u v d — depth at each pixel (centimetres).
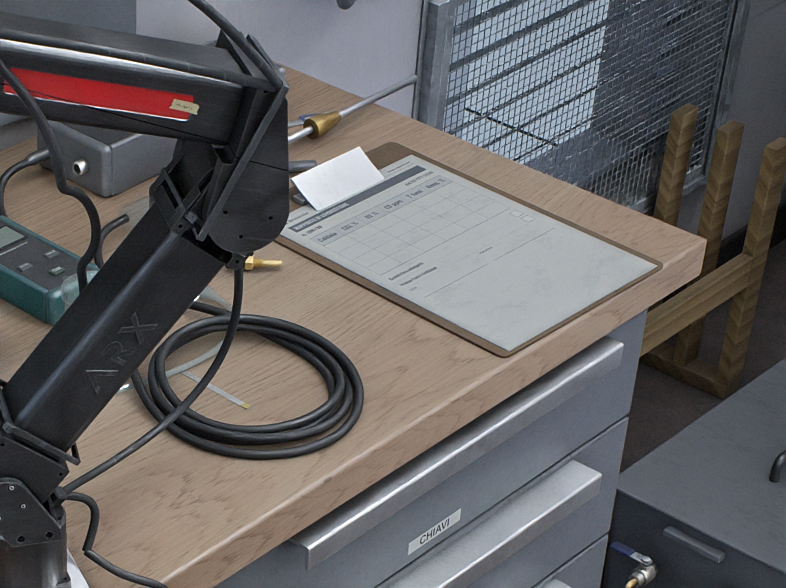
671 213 312.5
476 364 179.9
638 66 295.3
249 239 136.2
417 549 190.1
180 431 169.8
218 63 132.2
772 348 330.1
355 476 169.4
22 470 143.6
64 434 143.4
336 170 204.1
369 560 184.5
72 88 128.5
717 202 304.6
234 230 135.5
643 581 266.2
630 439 309.7
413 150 210.9
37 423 142.2
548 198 203.7
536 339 182.7
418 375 178.4
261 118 131.2
